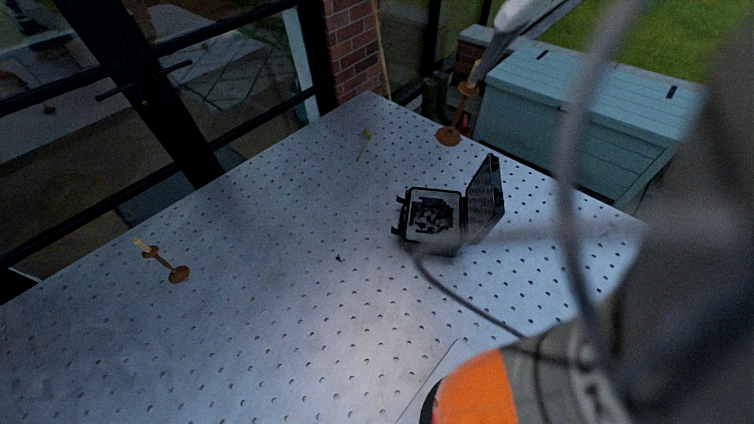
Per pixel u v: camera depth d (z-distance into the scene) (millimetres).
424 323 782
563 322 242
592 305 112
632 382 105
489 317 356
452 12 2690
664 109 1652
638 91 1768
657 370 114
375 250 921
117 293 860
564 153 95
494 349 305
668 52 3372
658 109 1654
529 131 2016
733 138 60
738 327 70
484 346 743
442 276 866
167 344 769
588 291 110
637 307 120
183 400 691
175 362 742
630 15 81
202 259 920
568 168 96
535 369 224
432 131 1272
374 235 955
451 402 305
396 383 699
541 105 1859
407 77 2682
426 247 171
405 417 643
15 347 776
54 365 746
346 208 1027
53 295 862
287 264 901
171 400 692
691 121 83
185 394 698
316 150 1219
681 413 109
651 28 3755
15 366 747
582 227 77
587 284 110
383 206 1028
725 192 66
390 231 963
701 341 84
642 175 1716
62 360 753
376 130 1288
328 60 1715
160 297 848
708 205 71
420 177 1107
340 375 713
